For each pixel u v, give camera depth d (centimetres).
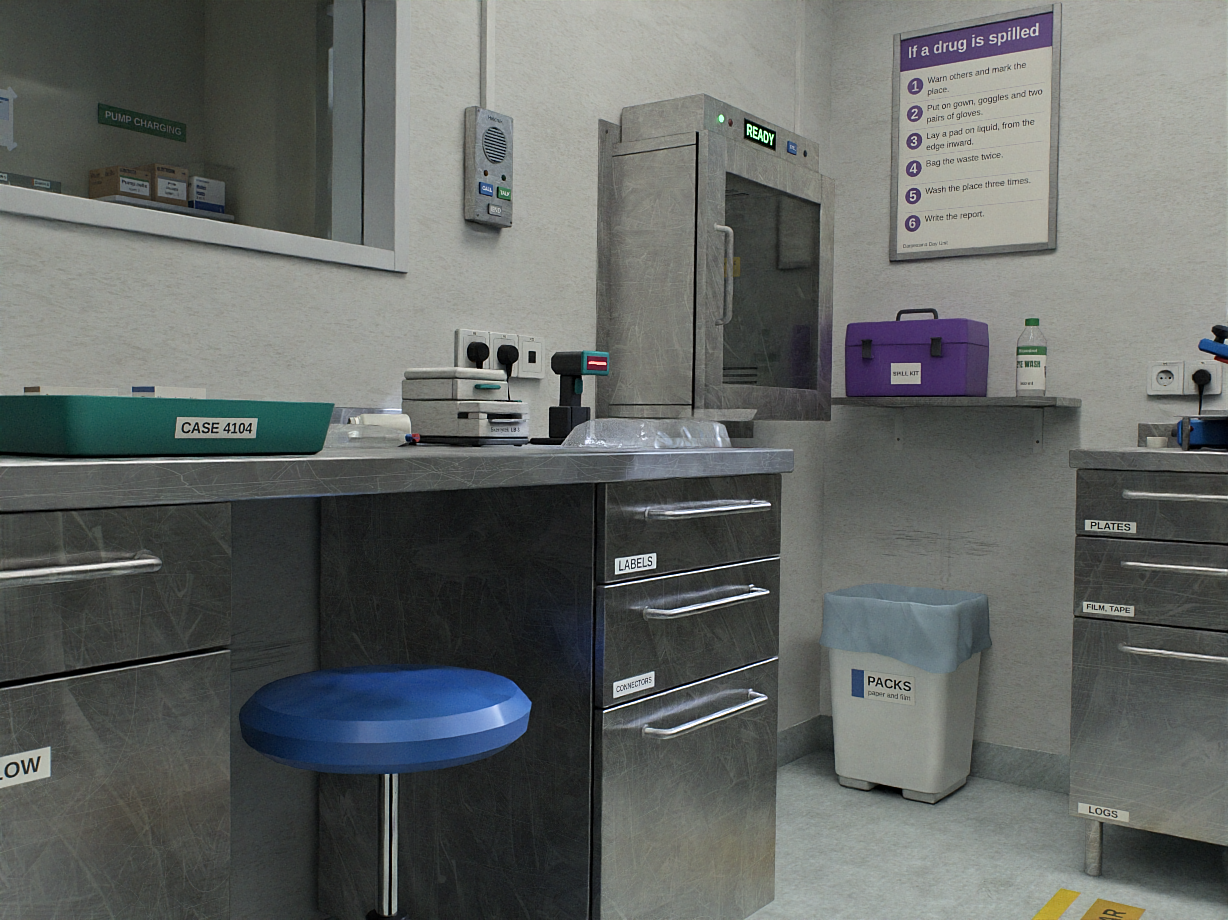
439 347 220.1
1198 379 287.2
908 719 299.9
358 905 191.6
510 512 171.5
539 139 241.4
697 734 182.1
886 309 337.2
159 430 110.1
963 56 322.6
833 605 309.0
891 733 302.9
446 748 130.0
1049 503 311.7
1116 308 301.3
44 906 99.6
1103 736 246.9
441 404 186.1
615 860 165.6
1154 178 295.6
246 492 112.6
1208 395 289.3
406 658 184.4
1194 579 236.3
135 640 105.6
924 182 329.5
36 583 94.5
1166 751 239.8
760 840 199.1
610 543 162.6
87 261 164.5
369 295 206.0
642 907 171.3
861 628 305.0
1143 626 242.0
